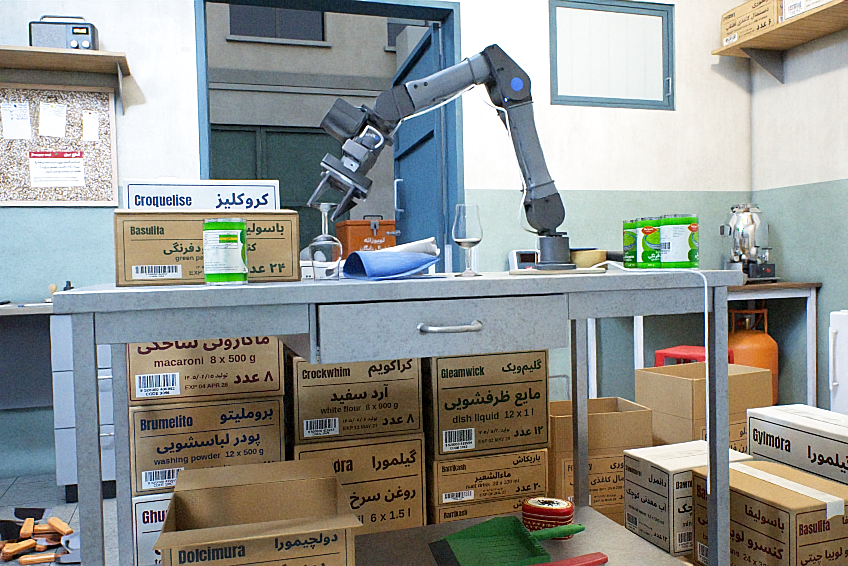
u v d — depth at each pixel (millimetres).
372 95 6813
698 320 4187
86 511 1061
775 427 1863
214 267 1182
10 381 3069
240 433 1759
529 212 1492
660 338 4110
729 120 4223
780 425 1847
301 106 6630
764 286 3701
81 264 3175
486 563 1569
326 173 1375
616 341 4021
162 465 1701
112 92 3183
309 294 1135
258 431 1774
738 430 2347
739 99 4242
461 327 1176
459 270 3725
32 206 3111
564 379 3926
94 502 1064
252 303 1109
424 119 4262
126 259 1244
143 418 1686
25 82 3092
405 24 10426
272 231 1332
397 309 1189
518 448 2003
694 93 4144
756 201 4248
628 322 4042
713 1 4171
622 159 4007
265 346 1770
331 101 6714
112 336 1071
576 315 1311
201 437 1728
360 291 1160
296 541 1313
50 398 3118
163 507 1702
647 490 1873
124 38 3209
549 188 1457
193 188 1712
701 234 4180
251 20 9760
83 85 3162
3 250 3080
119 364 1562
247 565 1293
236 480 1547
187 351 1715
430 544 1688
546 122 3858
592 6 3956
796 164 3962
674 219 1392
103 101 3177
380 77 10134
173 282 1272
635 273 1331
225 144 6512
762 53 3979
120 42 3204
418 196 4480
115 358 1559
